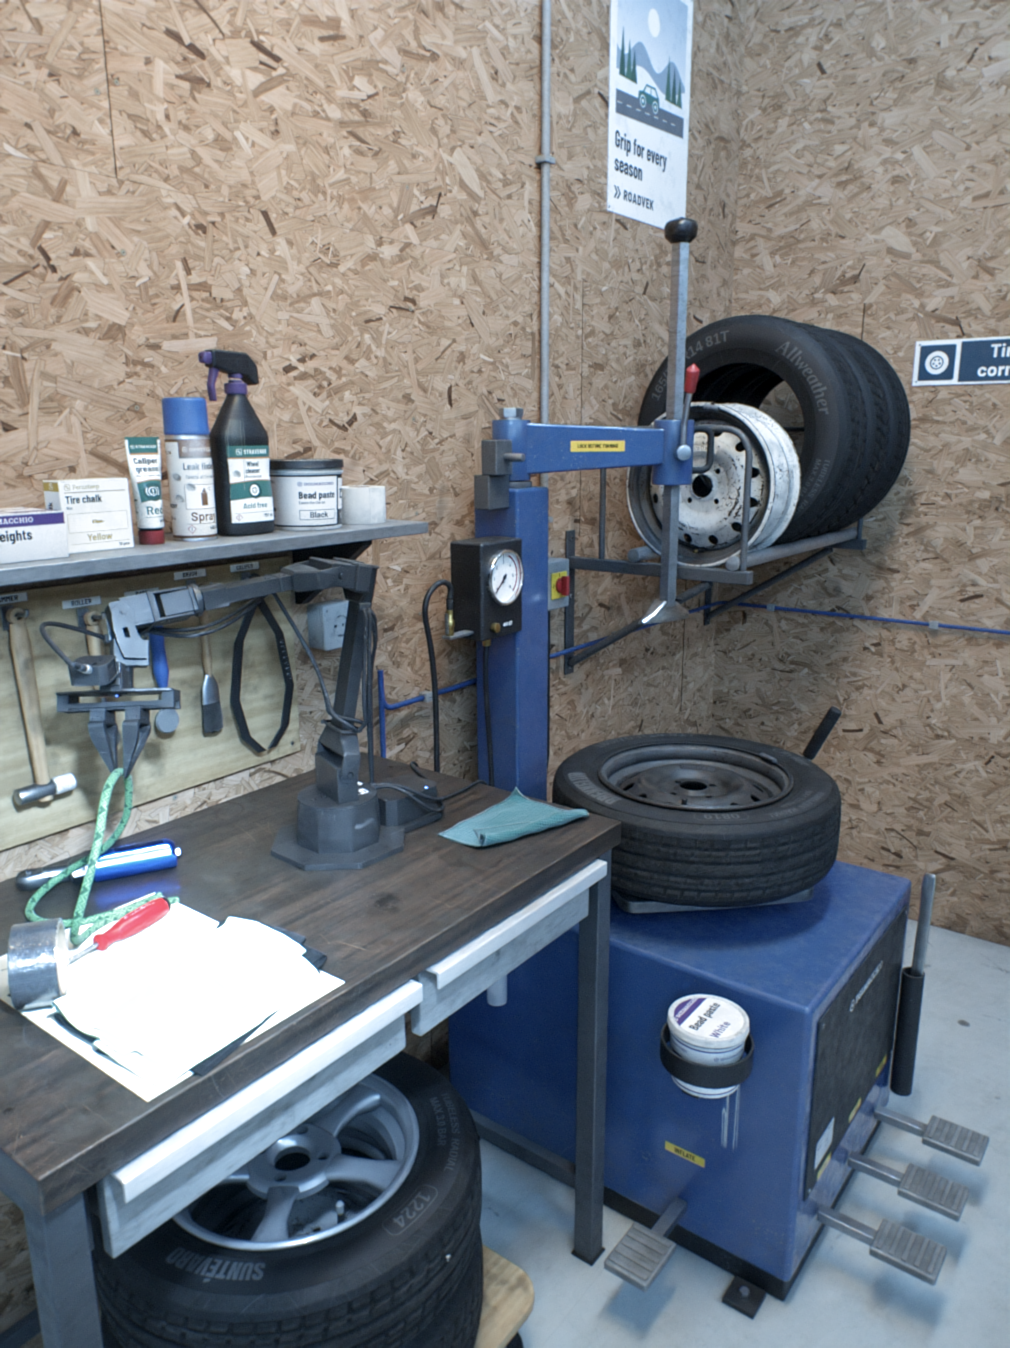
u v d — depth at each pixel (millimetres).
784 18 2773
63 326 1369
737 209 2960
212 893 1366
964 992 2671
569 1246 1843
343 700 1476
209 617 1618
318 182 1688
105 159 1383
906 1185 1815
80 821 1483
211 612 1619
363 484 1878
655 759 2119
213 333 1564
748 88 2871
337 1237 1306
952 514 2762
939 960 2833
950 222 2621
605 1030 1711
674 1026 1557
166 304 1491
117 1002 1065
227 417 1447
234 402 1453
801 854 1732
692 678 3189
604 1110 1753
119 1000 1068
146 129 1425
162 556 1301
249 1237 1533
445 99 1906
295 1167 1681
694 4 2597
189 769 1629
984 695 2806
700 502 2333
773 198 2889
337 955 1202
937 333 2694
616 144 2395
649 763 2115
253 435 1471
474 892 1366
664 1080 1771
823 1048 1636
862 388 2389
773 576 3032
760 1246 1714
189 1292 1219
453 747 2222
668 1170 1807
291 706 1791
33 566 1164
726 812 1771
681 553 2390
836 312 2845
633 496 2408
